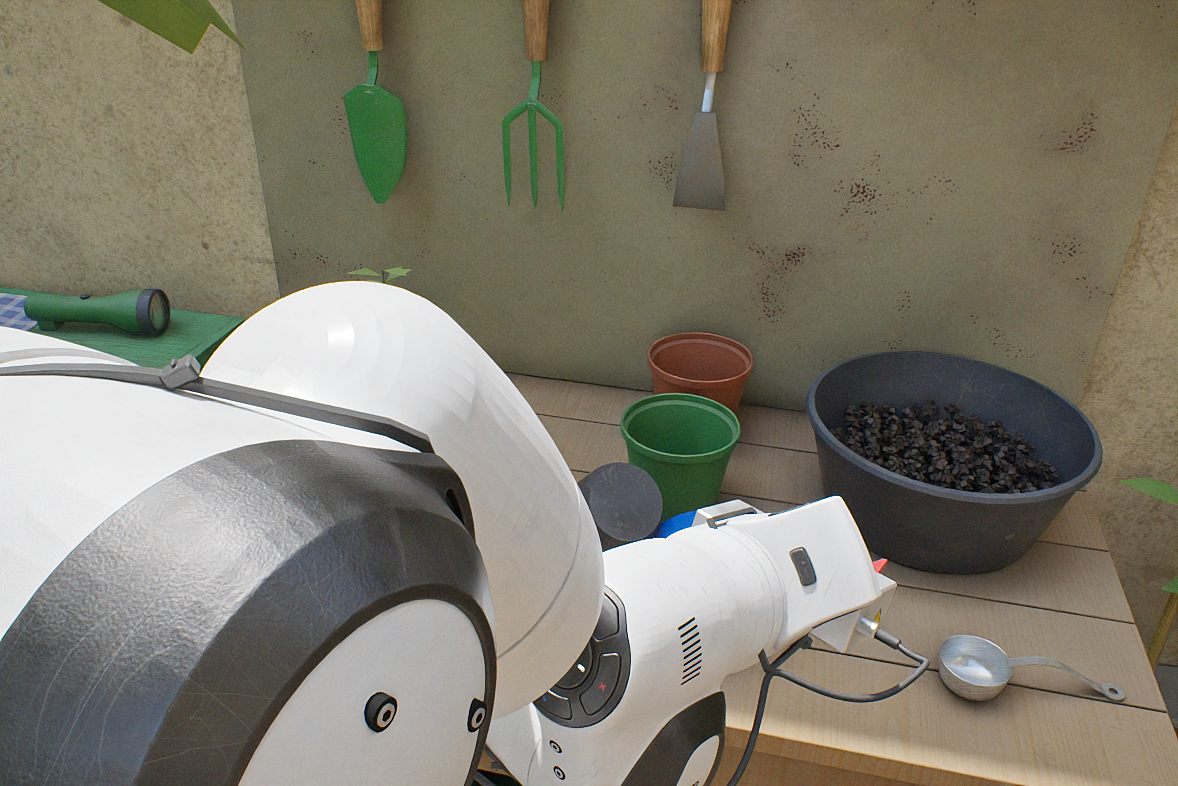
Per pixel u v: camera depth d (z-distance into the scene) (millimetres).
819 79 1046
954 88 1019
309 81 1189
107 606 139
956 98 1023
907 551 970
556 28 1086
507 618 300
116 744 130
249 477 160
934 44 1002
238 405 206
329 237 1296
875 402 1143
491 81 1135
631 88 1100
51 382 186
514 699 337
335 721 146
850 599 527
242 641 139
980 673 861
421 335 265
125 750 130
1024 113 1015
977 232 1088
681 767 487
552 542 307
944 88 1021
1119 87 981
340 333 259
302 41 1166
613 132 1130
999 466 1034
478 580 189
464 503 226
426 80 1153
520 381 1319
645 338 1258
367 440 240
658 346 1194
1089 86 987
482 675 188
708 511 647
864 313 1169
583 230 1202
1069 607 943
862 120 1057
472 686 179
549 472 307
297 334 260
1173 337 1130
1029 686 855
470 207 1223
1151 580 1300
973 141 1040
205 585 141
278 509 155
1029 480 1041
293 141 1236
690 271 1195
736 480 1122
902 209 1095
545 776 512
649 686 451
